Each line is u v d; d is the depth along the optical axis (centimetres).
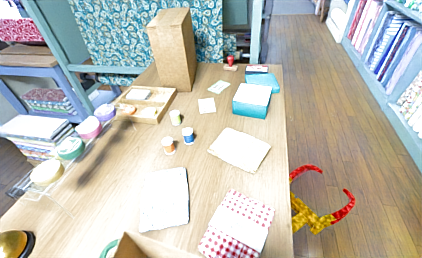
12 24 152.3
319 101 219.0
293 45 334.3
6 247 39.6
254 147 57.5
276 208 45.6
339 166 157.1
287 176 51.5
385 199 135.6
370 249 115.3
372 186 143.0
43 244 43.8
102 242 43.1
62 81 158.1
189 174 54.2
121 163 58.8
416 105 162.8
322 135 182.3
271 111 71.0
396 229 121.8
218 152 57.1
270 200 47.1
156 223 43.7
